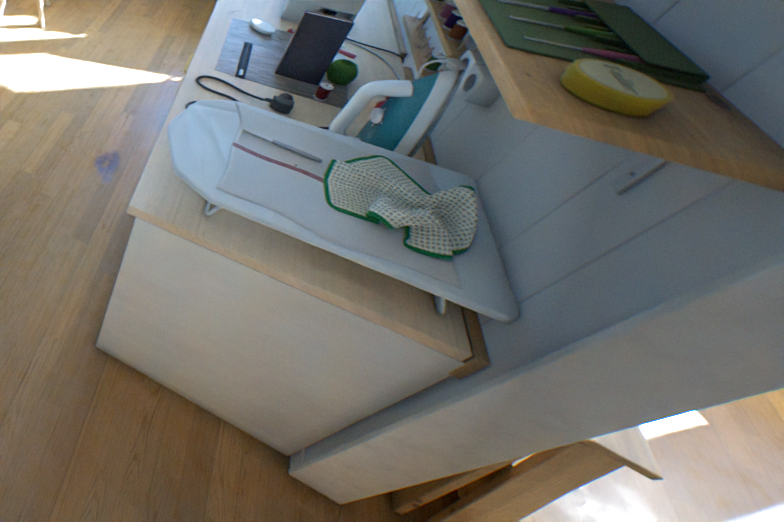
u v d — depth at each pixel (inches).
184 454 43.72
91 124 80.60
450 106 39.01
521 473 29.93
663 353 18.80
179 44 103.14
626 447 24.99
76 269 58.50
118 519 39.90
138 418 45.90
